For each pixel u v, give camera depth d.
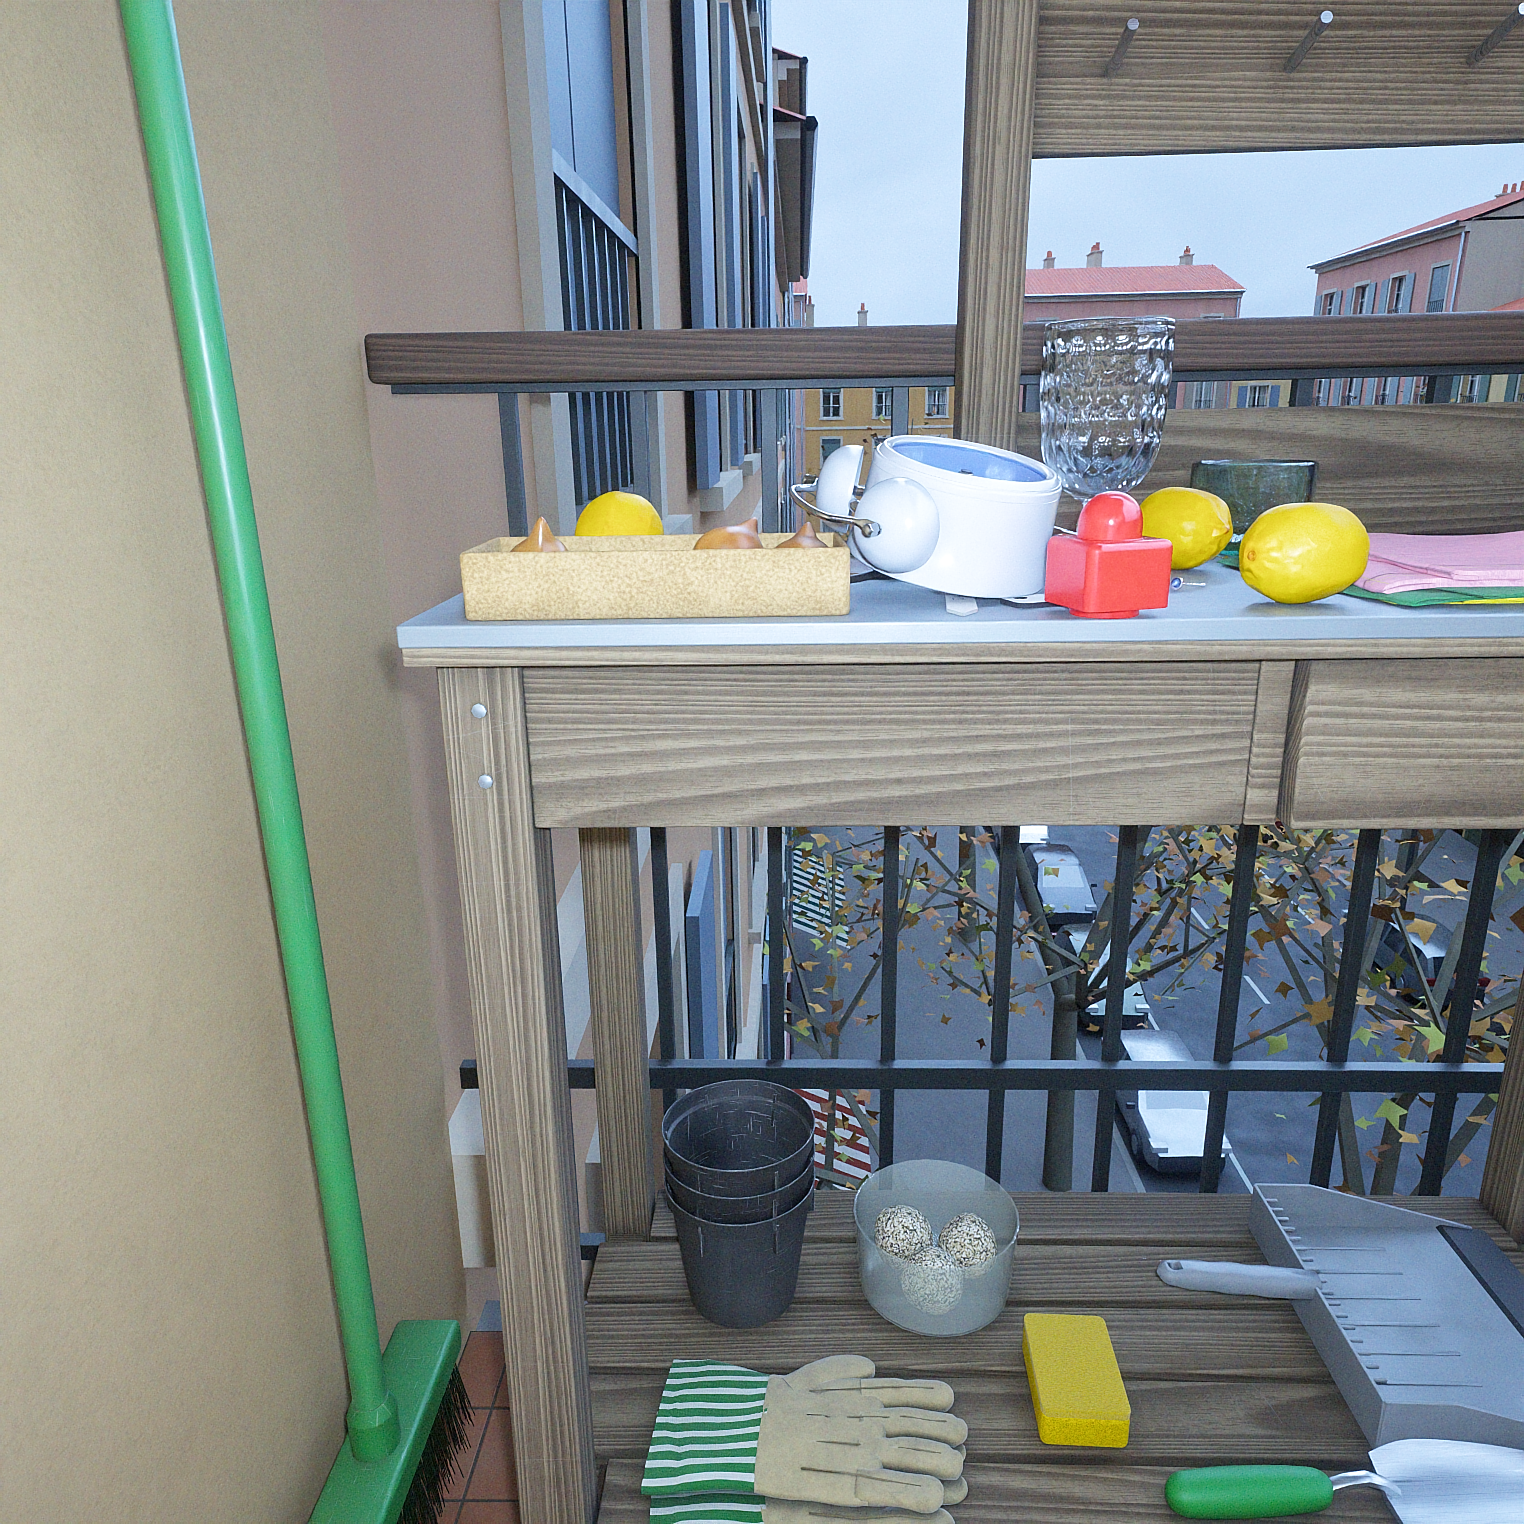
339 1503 0.781
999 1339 0.952
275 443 0.794
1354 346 0.928
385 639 0.998
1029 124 0.819
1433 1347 0.937
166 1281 0.655
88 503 0.587
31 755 0.542
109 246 0.608
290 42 0.827
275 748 0.664
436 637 0.579
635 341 0.941
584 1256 1.227
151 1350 0.641
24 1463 0.539
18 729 0.534
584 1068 1.144
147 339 0.641
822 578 0.581
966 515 0.592
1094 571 0.549
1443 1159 1.167
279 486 0.799
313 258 0.859
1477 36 0.812
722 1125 1.023
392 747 1.013
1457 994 1.119
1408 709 0.590
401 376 0.954
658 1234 1.080
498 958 0.655
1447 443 0.891
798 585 0.582
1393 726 0.593
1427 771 0.600
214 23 0.720
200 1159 0.691
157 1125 0.646
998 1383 0.910
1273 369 0.947
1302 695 0.596
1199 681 0.602
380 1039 0.982
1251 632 0.568
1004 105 0.816
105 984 0.598
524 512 1.004
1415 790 0.603
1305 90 0.823
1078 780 0.620
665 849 1.091
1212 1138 1.167
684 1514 0.797
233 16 0.745
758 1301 0.956
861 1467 0.814
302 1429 0.831
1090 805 0.624
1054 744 0.614
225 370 0.608
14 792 0.531
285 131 0.816
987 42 0.805
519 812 0.628
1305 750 0.598
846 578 0.582
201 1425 0.694
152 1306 0.642
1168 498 0.715
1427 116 0.827
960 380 0.878
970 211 0.836
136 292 0.632
